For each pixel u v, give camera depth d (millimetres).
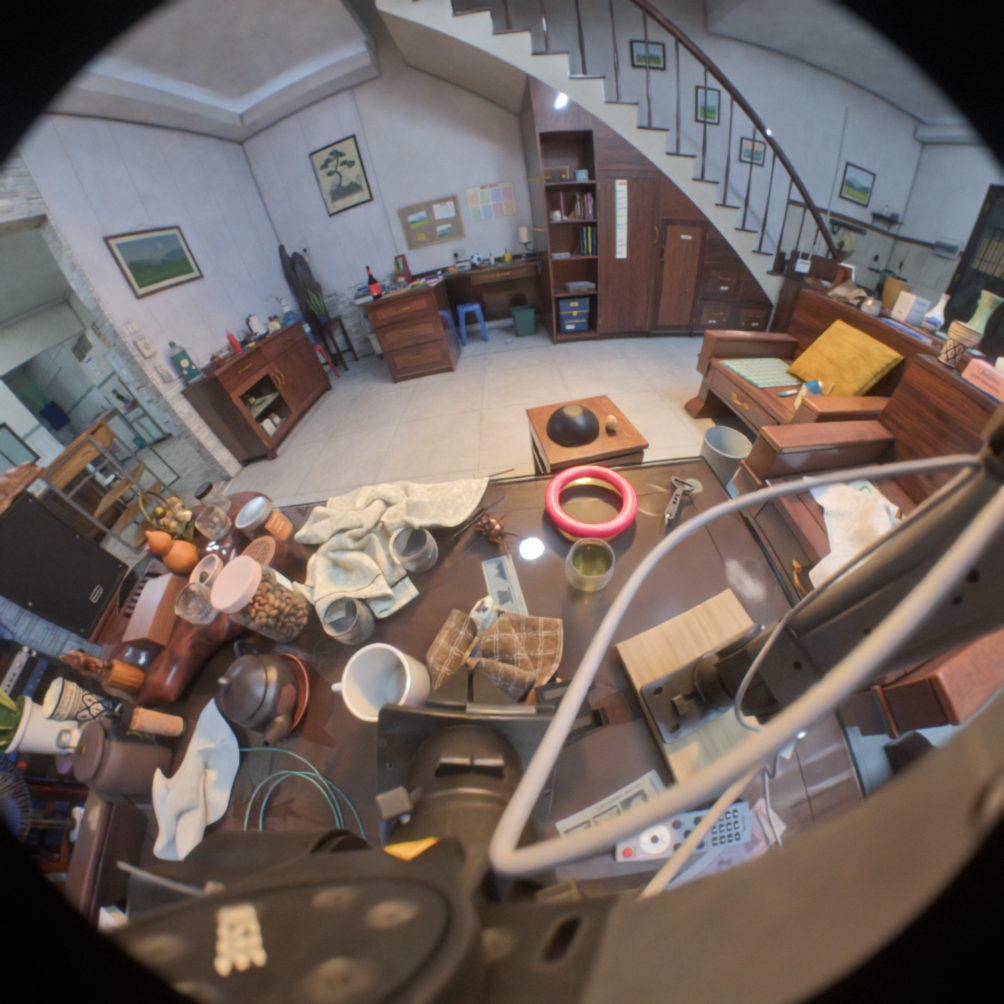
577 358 2244
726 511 99
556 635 340
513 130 1647
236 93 833
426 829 59
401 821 66
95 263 649
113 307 835
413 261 2575
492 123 1596
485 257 2590
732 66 879
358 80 1144
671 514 444
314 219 2086
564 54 818
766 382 997
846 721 358
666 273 1976
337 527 466
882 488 544
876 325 631
